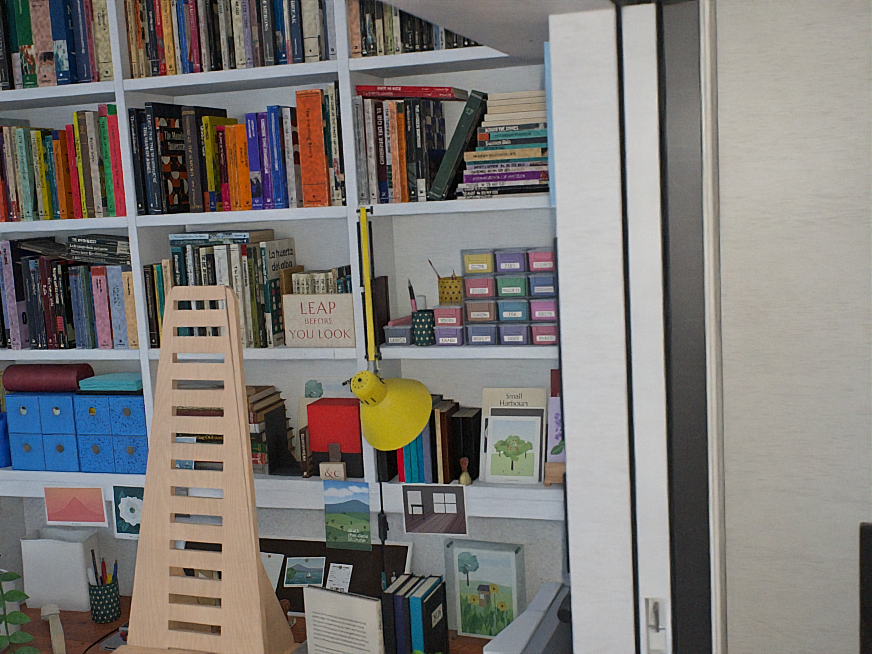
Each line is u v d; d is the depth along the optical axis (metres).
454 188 2.296
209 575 2.565
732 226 2.086
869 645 1.832
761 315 2.095
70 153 2.513
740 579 2.183
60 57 2.483
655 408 1.595
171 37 2.403
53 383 2.644
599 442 1.624
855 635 2.131
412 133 2.272
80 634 2.604
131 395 2.576
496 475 2.351
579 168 1.572
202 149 2.424
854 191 2.011
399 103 2.263
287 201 2.384
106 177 2.511
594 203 1.573
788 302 2.076
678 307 1.559
